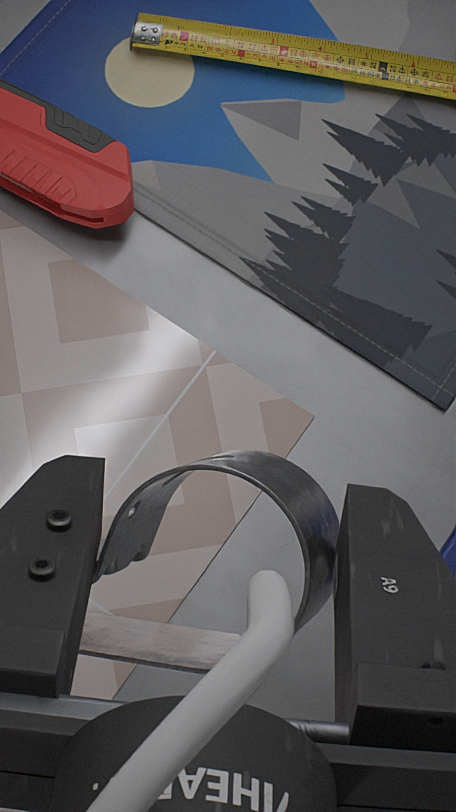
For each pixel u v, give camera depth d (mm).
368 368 539
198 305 542
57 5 582
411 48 587
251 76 576
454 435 532
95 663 493
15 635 283
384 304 546
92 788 248
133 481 516
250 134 567
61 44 575
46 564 309
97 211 525
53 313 536
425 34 590
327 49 577
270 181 560
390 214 559
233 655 180
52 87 568
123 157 528
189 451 522
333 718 494
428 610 313
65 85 568
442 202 563
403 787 274
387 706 276
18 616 298
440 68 577
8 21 580
